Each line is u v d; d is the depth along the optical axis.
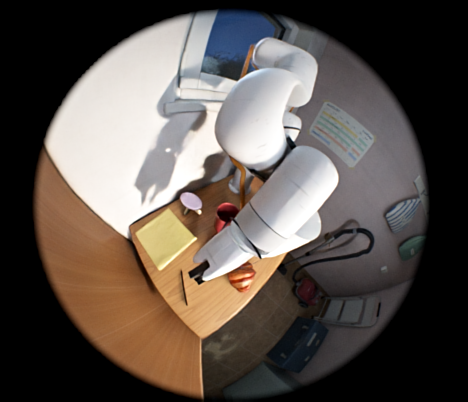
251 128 0.076
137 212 0.344
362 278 0.516
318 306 0.908
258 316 0.829
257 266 0.372
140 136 0.190
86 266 0.077
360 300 0.433
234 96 0.078
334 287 0.858
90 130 0.077
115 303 0.093
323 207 0.757
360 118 0.251
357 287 0.564
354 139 0.358
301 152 0.097
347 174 0.504
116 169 0.191
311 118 0.510
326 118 0.432
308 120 0.534
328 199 0.697
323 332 0.448
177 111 0.193
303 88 0.078
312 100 0.422
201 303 0.259
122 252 0.259
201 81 0.206
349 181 0.509
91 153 0.109
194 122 0.269
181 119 0.235
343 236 0.671
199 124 0.286
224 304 0.271
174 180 0.390
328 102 0.353
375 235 0.404
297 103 0.127
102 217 0.220
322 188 0.089
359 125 0.282
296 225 0.110
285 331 0.701
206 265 0.149
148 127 0.188
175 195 0.452
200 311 0.241
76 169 0.089
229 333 0.668
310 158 0.089
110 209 0.236
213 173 0.534
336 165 0.545
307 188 0.093
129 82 0.072
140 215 0.366
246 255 0.129
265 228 0.115
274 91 0.061
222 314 0.248
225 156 0.497
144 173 0.273
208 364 0.355
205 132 0.325
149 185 0.317
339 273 0.772
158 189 0.360
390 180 0.232
